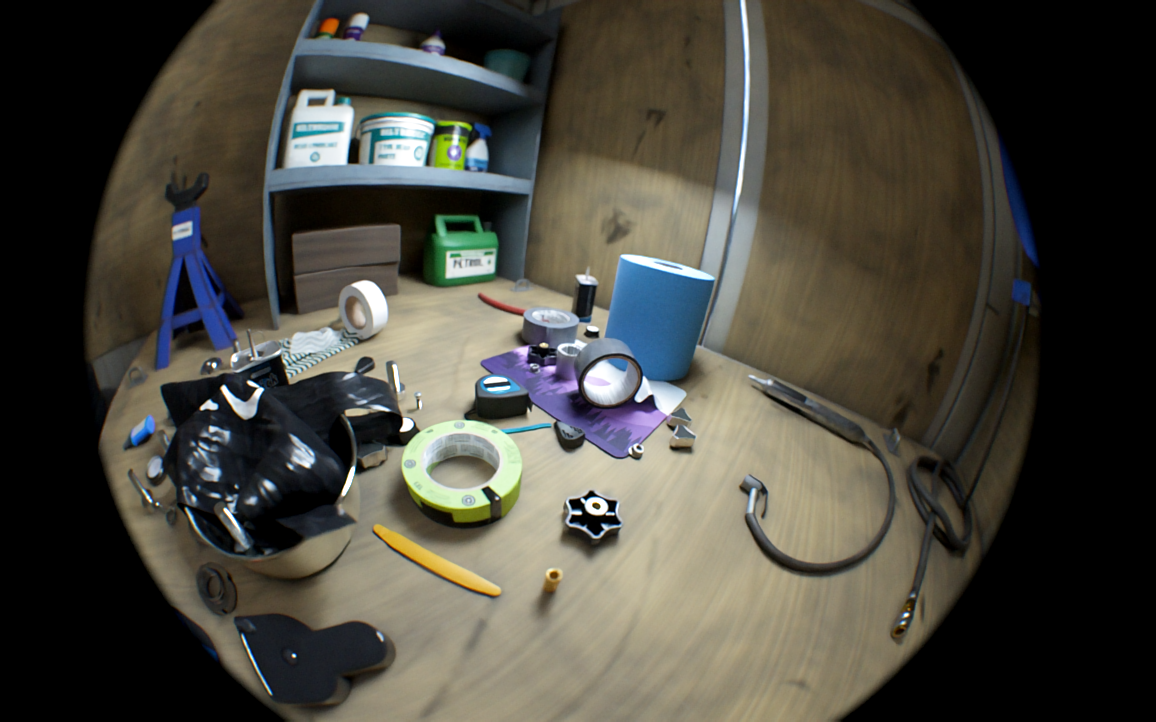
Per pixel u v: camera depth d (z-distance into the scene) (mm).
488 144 996
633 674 108
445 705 67
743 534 232
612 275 884
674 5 482
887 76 188
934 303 293
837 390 512
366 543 180
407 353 499
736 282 657
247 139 383
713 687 81
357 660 69
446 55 714
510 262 1040
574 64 767
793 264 548
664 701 79
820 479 293
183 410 126
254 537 101
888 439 351
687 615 156
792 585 158
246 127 358
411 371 449
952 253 225
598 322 778
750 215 594
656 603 171
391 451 291
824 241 484
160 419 125
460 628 135
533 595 175
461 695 79
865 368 455
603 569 204
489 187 795
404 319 633
